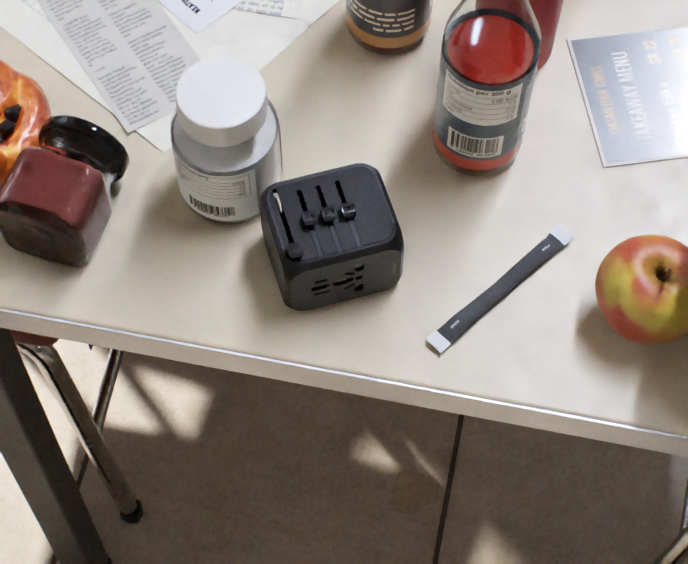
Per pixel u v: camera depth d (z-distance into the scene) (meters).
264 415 1.593
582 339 0.797
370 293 0.808
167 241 0.830
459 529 1.526
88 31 0.906
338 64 0.894
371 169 0.793
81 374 1.619
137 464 1.565
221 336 0.799
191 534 1.525
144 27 0.908
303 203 0.804
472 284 0.815
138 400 1.603
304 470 1.560
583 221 0.836
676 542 1.312
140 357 1.630
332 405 1.599
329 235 0.772
